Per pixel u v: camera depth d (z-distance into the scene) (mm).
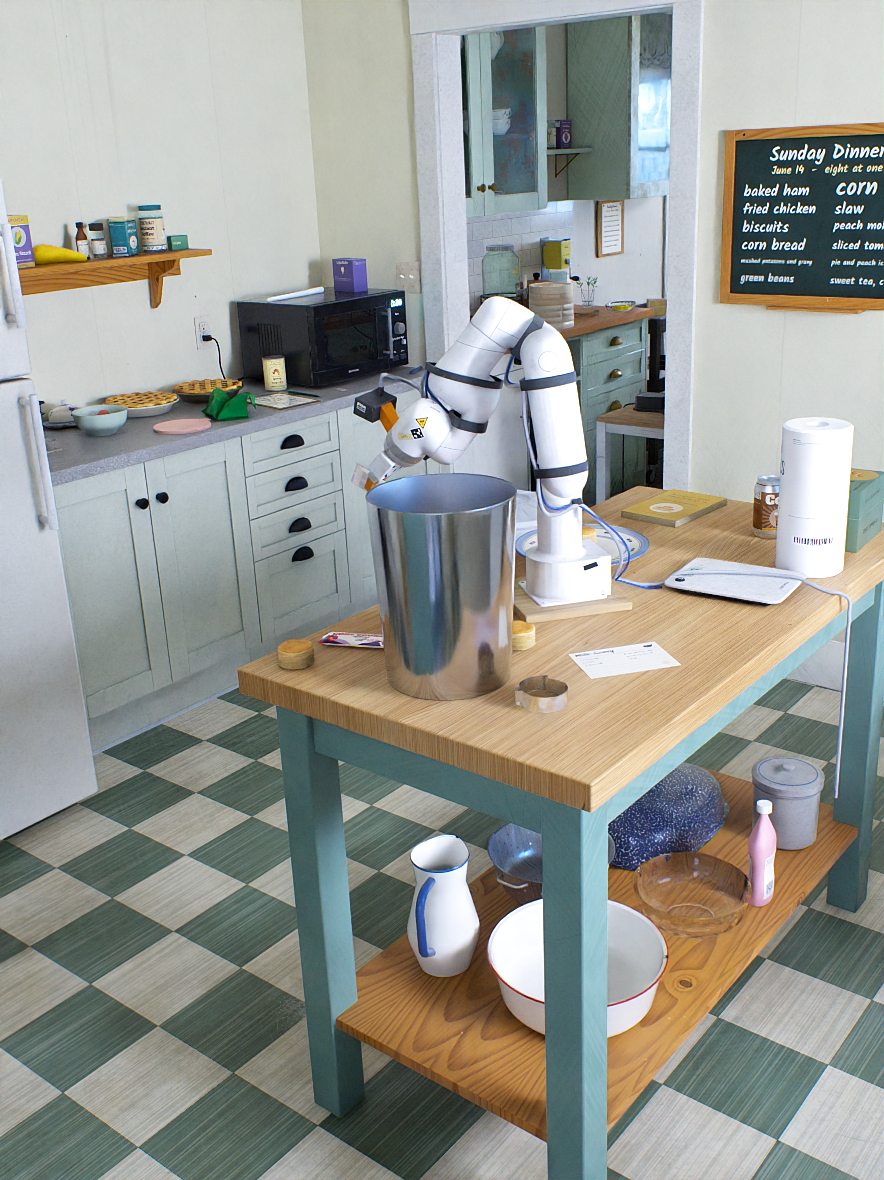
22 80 3643
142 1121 2256
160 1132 2229
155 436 3619
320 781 2020
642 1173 2094
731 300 3705
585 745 1668
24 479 3001
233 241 4384
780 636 2002
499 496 1882
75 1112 2285
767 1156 2118
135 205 4031
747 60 3486
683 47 3573
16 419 2954
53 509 3011
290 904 2887
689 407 3902
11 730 3102
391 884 2948
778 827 2599
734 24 3479
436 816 3239
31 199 3734
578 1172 1865
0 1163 2177
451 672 1800
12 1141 2224
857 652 2570
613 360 5758
